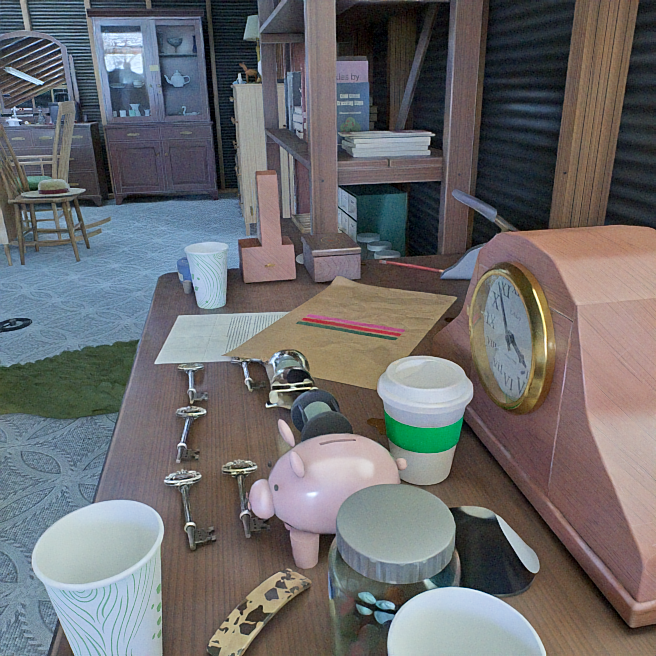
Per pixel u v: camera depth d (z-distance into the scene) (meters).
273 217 1.221
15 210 4.056
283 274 1.246
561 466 0.510
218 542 0.535
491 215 1.179
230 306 1.115
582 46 1.024
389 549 0.366
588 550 0.477
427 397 0.556
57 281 3.796
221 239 4.776
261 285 1.230
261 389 0.805
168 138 6.166
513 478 0.592
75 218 5.675
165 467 0.643
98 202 6.220
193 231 5.063
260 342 0.948
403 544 0.370
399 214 1.976
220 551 0.525
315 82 1.332
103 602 0.359
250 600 0.455
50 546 0.393
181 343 0.954
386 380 0.586
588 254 0.503
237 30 6.374
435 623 0.345
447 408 0.555
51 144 5.943
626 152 1.073
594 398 0.469
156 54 5.929
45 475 1.875
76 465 1.922
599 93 1.053
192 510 0.576
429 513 0.396
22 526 1.656
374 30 2.630
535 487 0.553
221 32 6.360
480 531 0.467
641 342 0.477
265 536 0.541
